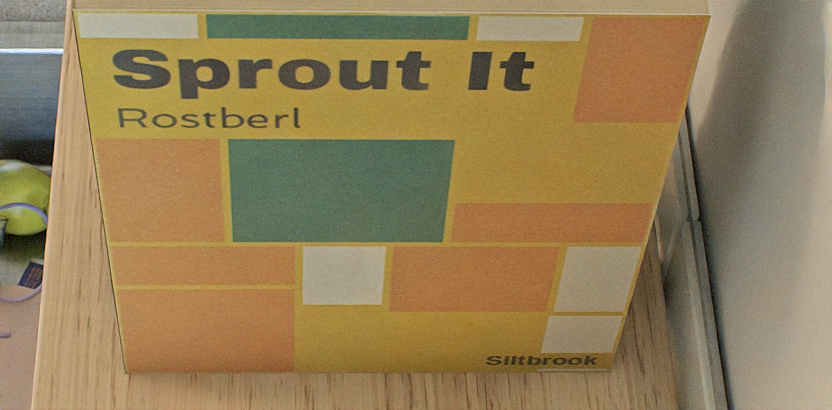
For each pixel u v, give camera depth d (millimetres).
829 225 504
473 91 519
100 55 501
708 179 650
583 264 594
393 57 506
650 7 496
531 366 647
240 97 518
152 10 487
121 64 505
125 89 514
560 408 643
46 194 1874
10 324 1844
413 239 579
